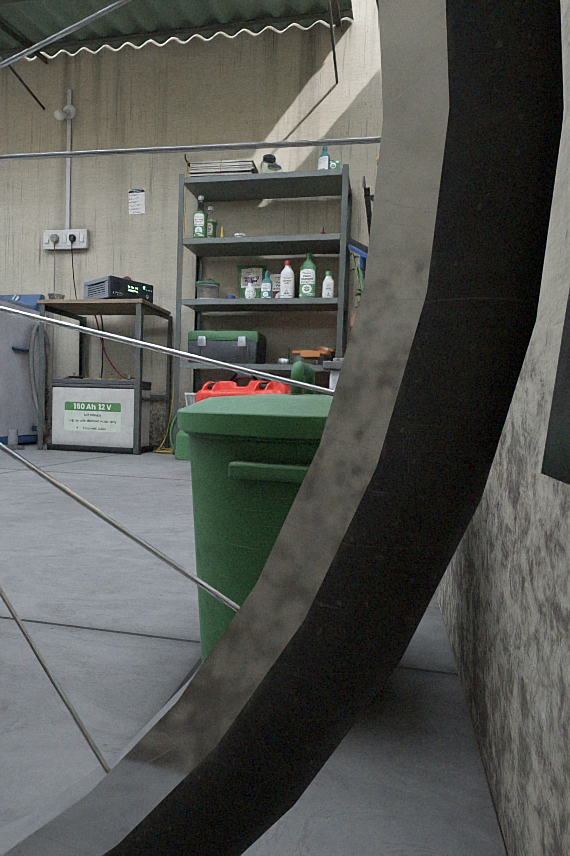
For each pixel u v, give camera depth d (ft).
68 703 0.584
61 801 0.582
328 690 0.455
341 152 9.423
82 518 3.937
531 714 0.932
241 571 1.454
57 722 1.432
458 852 1.050
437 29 0.435
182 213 8.947
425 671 1.780
